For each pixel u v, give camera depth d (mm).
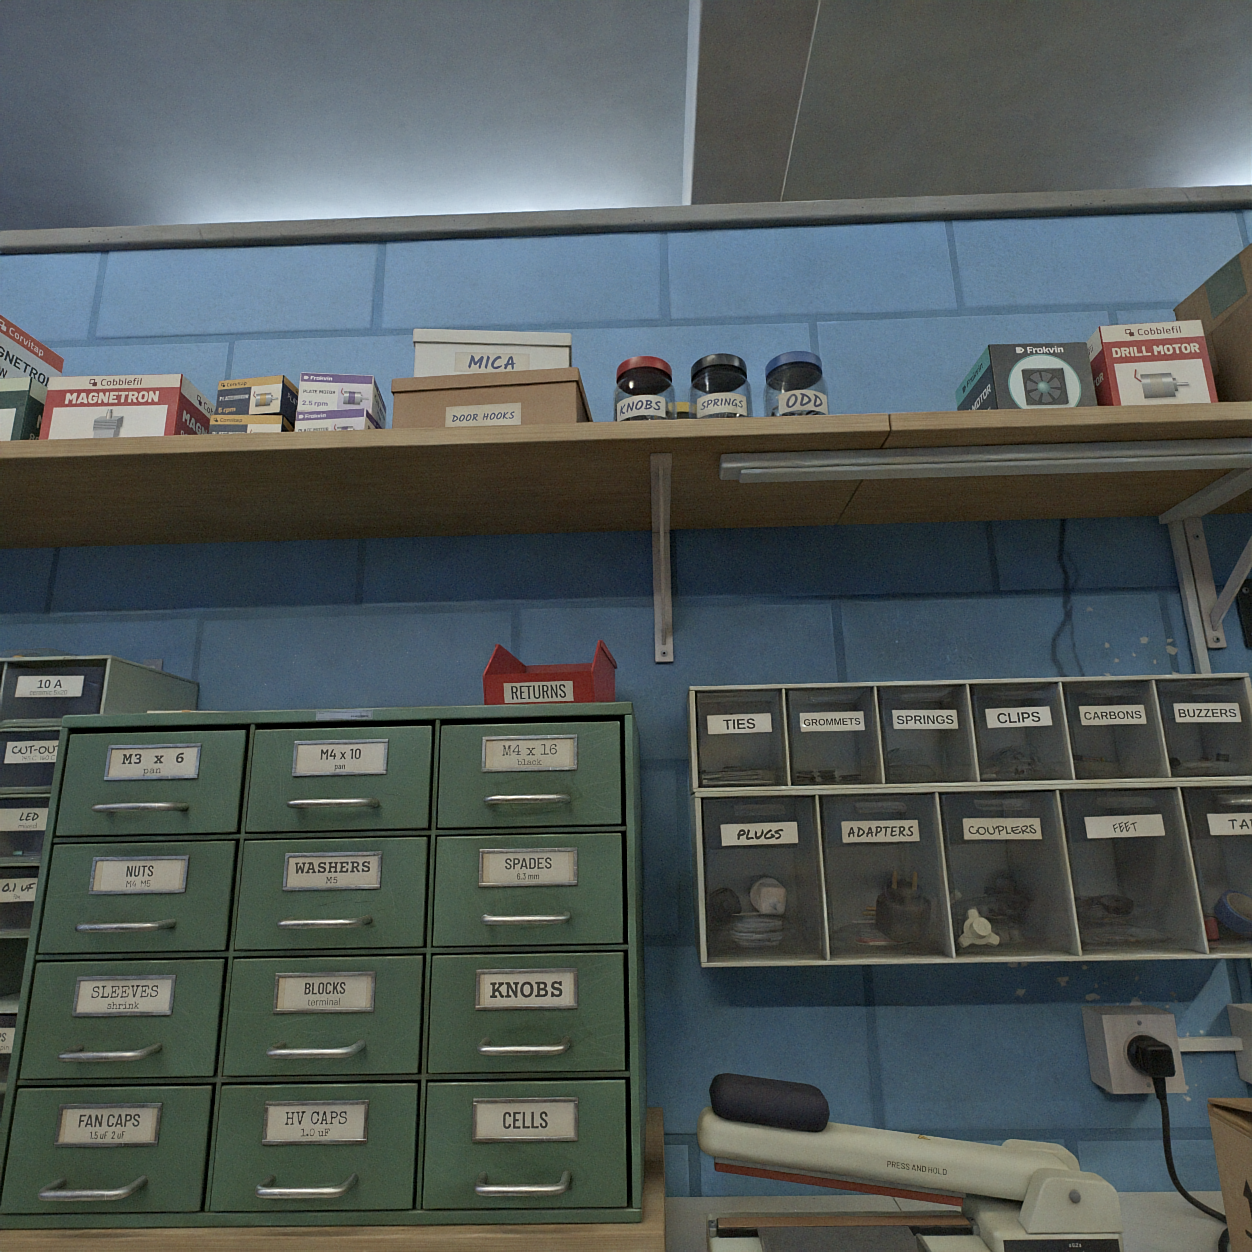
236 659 985
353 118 1826
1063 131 1900
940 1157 649
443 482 854
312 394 834
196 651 990
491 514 943
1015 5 1603
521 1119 617
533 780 678
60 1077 633
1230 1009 857
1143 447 787
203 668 984
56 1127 623
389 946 650
